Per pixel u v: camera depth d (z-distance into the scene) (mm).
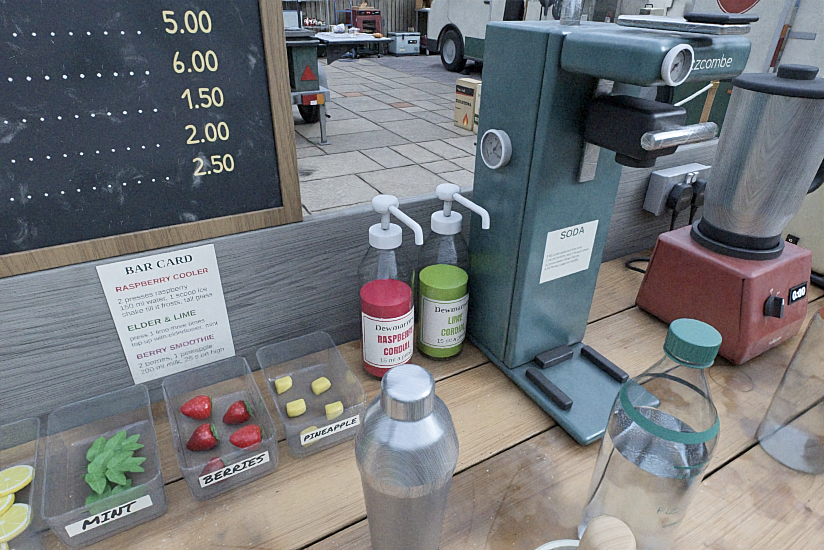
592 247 699
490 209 683
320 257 729
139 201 584
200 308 671
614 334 855
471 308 785
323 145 4866
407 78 8425
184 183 600
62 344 604
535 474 606
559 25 563
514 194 632
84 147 534
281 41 580
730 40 476
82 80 508
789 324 804
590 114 557
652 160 538
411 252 810
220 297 678
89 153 539
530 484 593
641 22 489
